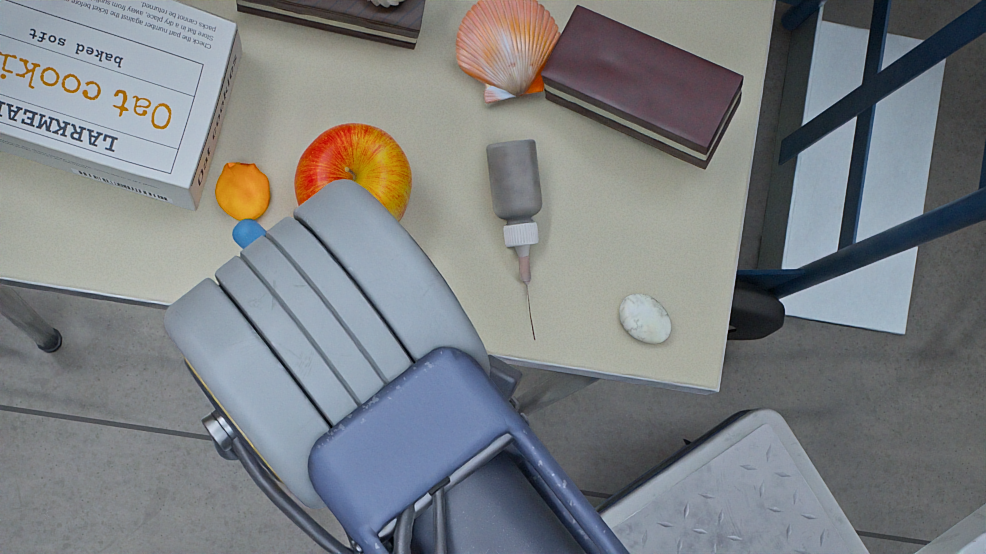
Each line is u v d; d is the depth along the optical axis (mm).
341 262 523
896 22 1768
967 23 1242
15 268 936
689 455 1575
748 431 1580
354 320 518
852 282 1769
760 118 1753
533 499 546
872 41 1463
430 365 526
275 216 955
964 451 1802
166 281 948
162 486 1685
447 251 970
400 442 524
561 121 975
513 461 584
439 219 968
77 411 1670
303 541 1707
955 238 1789
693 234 989
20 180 934
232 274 535
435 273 523
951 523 1804
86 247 941
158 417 1681
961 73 1781
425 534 537
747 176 993
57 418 1667
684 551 1576
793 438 1587
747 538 1584
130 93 882
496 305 975
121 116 882
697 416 1759
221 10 945
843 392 1780
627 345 987
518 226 950
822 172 1758
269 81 951
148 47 882
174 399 1683
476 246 972
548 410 1736
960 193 1787
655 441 1754
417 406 525
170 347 1680
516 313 977
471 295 973
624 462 1750
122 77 881
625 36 927
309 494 543
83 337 1667
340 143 895
